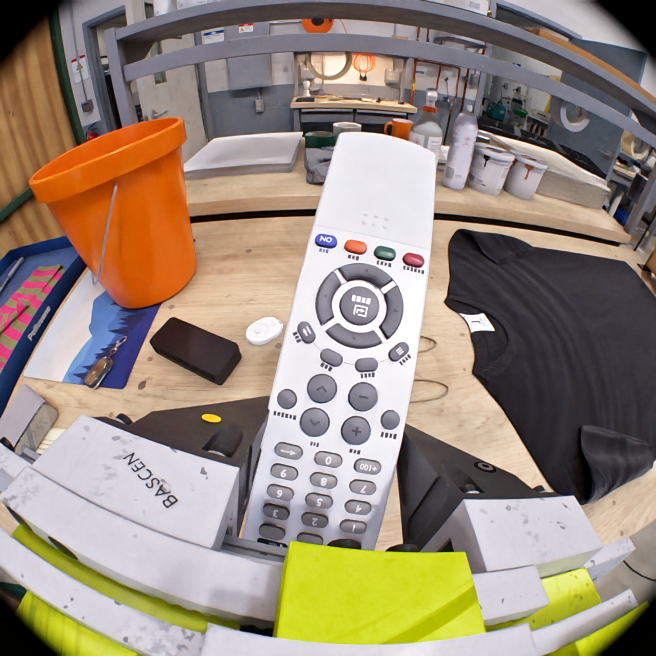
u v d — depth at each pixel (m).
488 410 0.363
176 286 0.488
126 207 0.331
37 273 0.581
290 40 0.416
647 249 2.633
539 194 0.808
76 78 1.637
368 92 2.186
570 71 0.492
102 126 2.108
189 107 1.940
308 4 0.365
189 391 0.379
